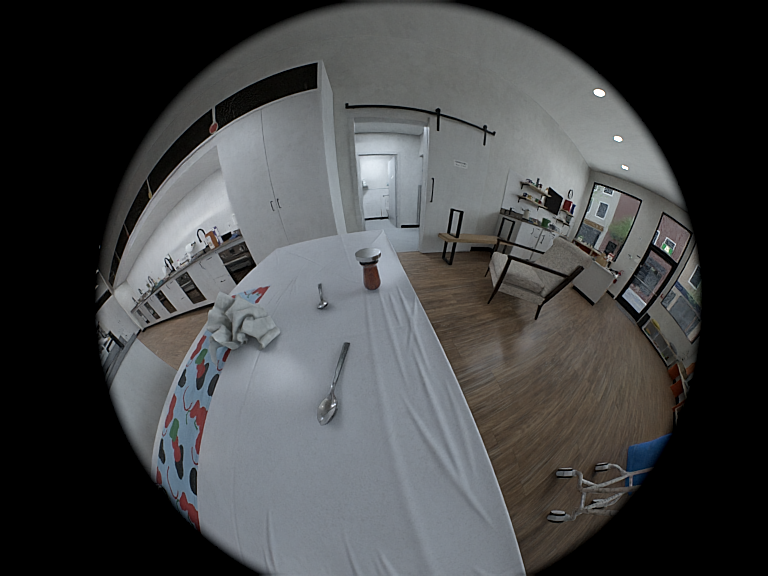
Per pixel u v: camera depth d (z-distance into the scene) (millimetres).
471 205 1927
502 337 1081
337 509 55
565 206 1938
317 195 1039
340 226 1509
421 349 229
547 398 612
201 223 876
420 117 969
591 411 370
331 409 152
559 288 886
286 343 228
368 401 166
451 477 88
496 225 2307
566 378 670
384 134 2097
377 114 890
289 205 1007
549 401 591
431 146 1251
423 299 1477
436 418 147
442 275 1850
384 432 135
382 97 724
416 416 151
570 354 821
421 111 892
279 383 169
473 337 1103
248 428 101
